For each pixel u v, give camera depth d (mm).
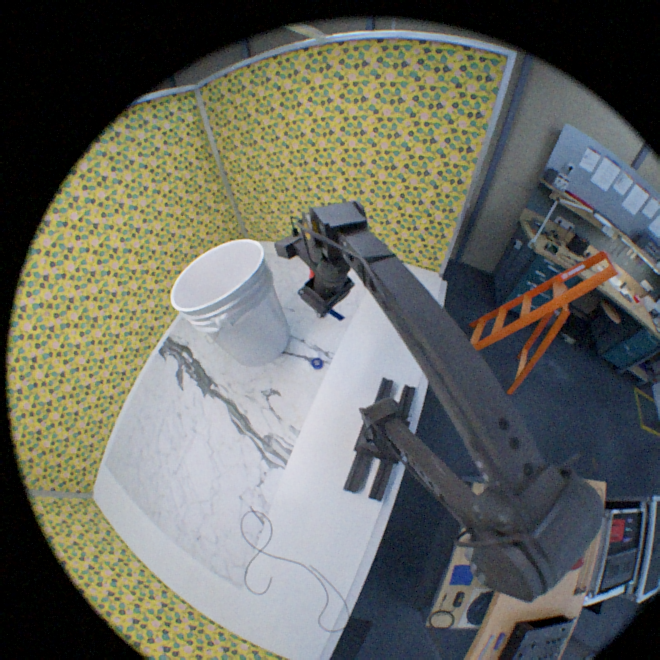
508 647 315
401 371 745
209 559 427
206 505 508
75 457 351
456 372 132
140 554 365
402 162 554
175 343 763
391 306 134
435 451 1439
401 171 589
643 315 1124
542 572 64
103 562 214
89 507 344
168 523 452
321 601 412
